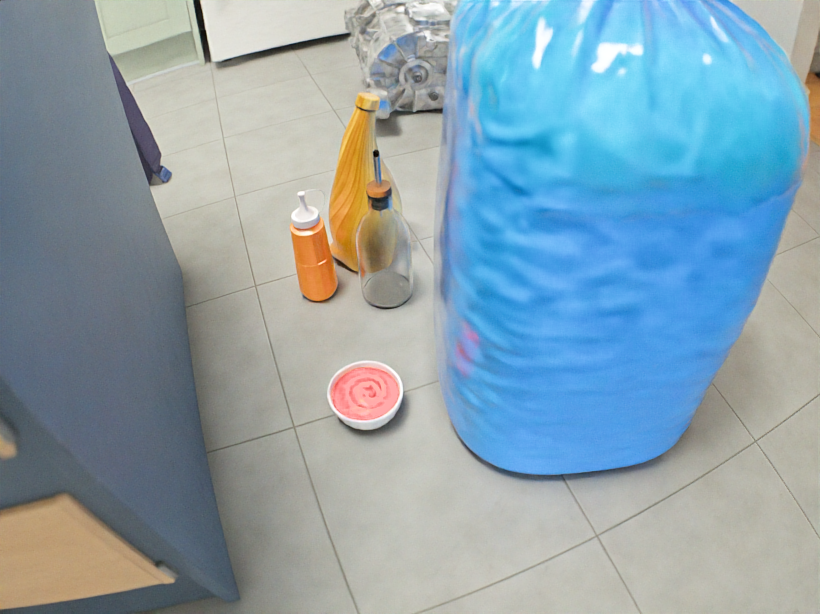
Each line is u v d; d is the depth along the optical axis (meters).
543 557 0.594
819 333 0.804
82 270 0.405
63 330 0.333
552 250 0.411
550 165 0.368
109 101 0.612
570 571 0.579
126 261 0.566
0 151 0.267
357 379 0.743
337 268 0.946
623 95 0.322
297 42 1.811
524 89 0.354
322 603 0.564
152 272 0.695
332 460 0.697
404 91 1.270
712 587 0.538
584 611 0.542
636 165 0.339
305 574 0.589
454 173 0.488
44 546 0.338
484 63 0.386
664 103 0.319
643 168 0.340
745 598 0.519
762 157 0.331
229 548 0.609
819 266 0.927
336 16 1.676
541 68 0.343
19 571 0.354
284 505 0.652
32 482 0.291
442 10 1.218
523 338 0.485
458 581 0.580
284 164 1.193
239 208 1.084
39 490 0.299
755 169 0.339
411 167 1.160
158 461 0.471
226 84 1.571
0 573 0.347
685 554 0.575
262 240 1.008
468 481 0.671
